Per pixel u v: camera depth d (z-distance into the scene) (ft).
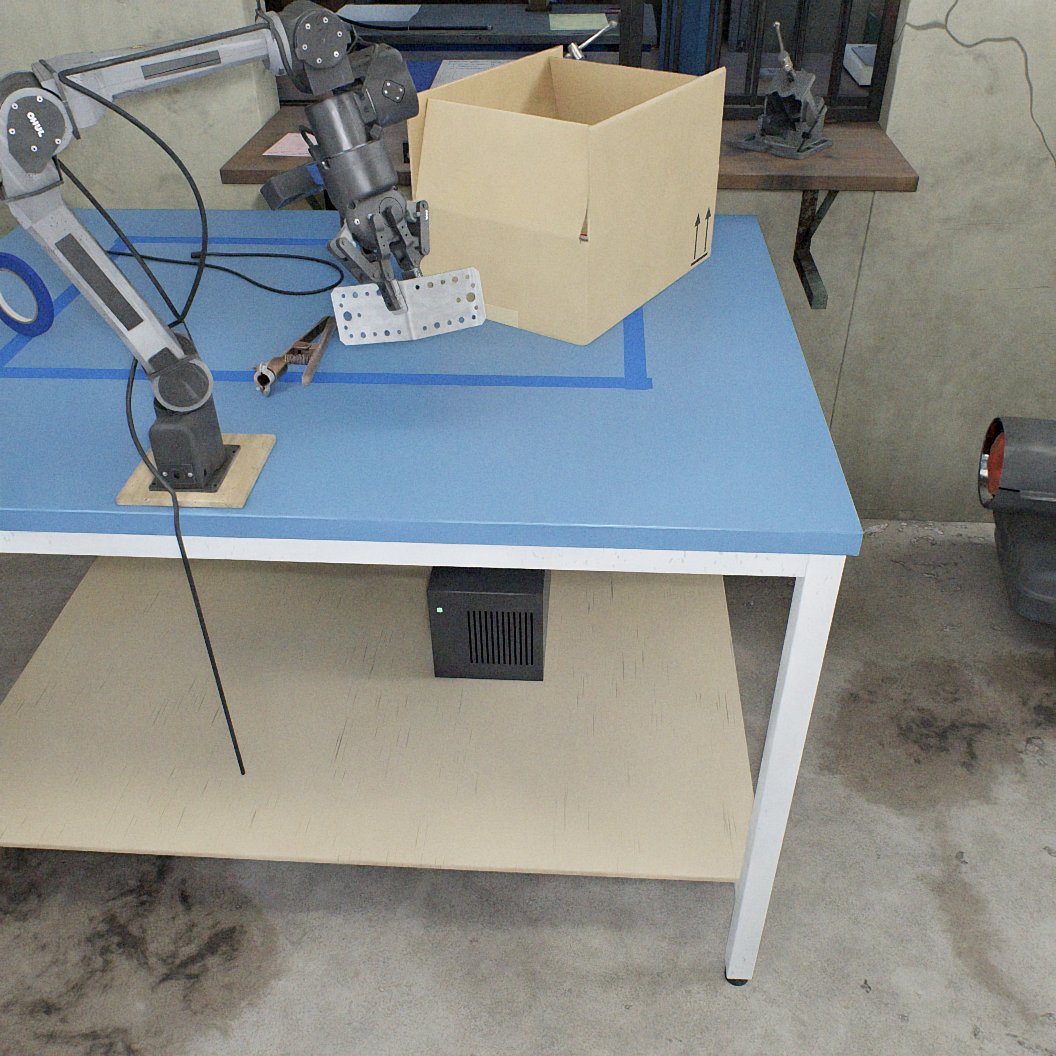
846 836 6.079
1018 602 7.131
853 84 7.797
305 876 5.898
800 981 5.349
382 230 3.496
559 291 4.601
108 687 6.090
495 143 4.516
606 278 4.631
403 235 3.561
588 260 4.438
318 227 5.976
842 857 5.961
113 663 6.256
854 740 6.684
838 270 7.381
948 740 6.674
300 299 5.147
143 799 5.415
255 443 3.968
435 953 5.502
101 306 3.294
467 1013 5.230
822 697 7.000
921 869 5.888
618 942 5.542
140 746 5.714
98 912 5.719
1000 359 7.709
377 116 3.388
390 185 3.436
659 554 3.664
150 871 5.934
